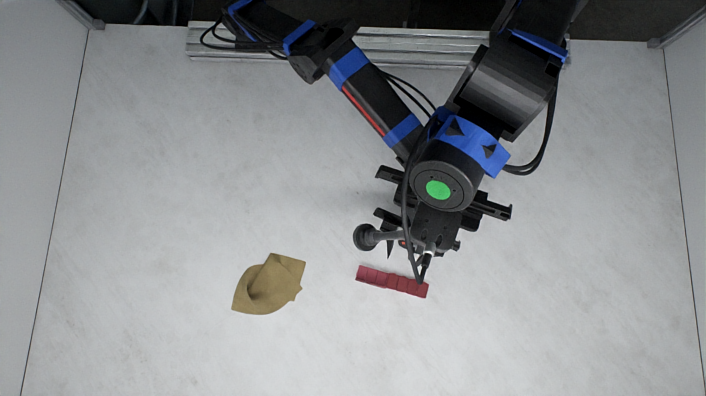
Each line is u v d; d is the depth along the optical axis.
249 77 0.882
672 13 1.704
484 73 0.308
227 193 0.831
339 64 0.521
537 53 0.331
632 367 0.766
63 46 0.831
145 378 0.762
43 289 0.794
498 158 0.341
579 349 0.772
